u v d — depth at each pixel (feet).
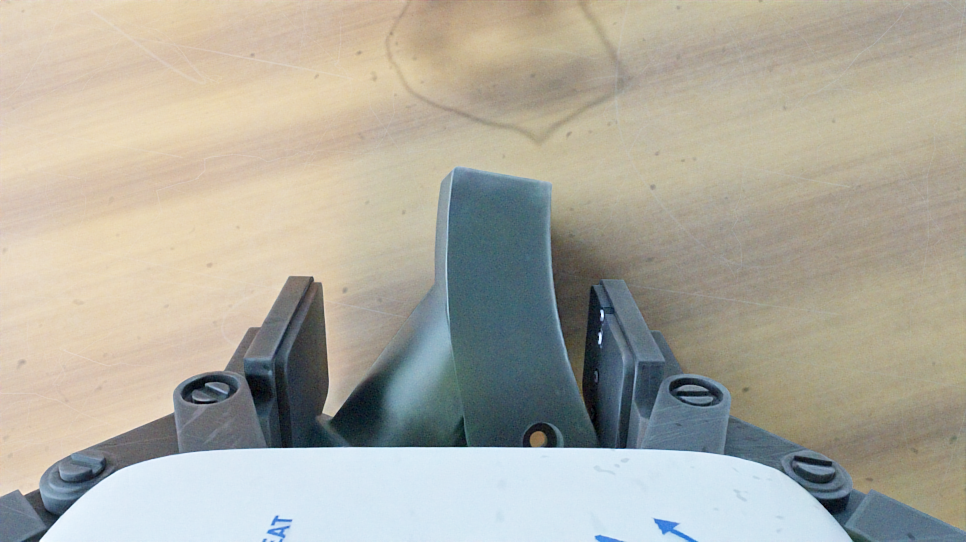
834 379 0.612
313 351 0.507
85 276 0.621
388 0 0.653
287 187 0.631
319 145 0.636
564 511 0.277
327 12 0.652
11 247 0.624
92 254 0.624
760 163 0.635
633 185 0.632
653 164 0.635
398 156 0.635
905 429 0.606
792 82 0.644
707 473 0.310
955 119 0.640
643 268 0.623
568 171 0.634
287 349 0.437
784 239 0.626
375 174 0.633
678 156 0.636
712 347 0.615
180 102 0.641
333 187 0.631
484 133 0.638
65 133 0.637
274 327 0.454
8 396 0.608
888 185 0.633
